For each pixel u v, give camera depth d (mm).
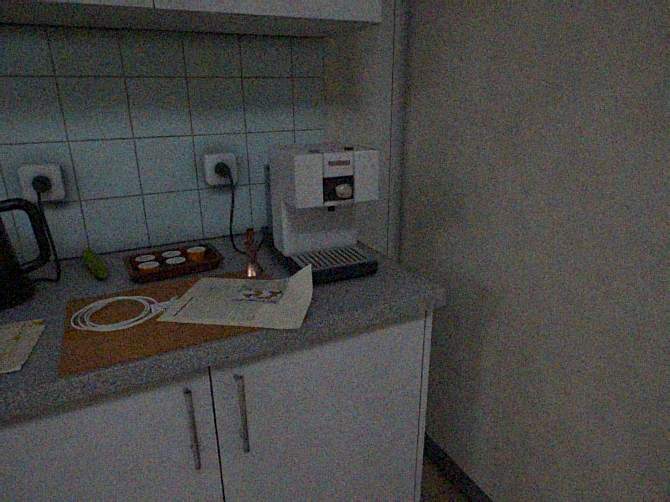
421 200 1531
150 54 1158
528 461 1276
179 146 1253
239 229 1398
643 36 847
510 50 1116
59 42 1070
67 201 1172
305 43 1322
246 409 910
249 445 939
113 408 788
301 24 1073
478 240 1317
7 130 1075
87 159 1165
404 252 1672
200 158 1286
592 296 1021
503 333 1285
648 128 863
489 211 1261
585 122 973
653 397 934
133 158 1211
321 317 884
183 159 1267
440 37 1328
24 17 940
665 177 850
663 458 935
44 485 774
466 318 1418
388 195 1613
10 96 1059
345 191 963
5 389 680
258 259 1194
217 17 961
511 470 1343
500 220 1230
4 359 749
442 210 1441
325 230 1129
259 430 940
